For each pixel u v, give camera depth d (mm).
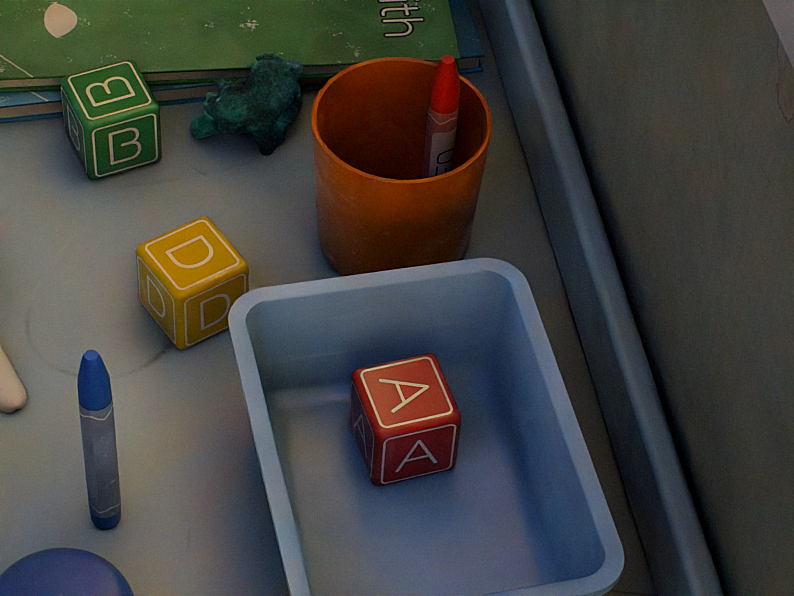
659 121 786
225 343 862
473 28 981
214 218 908
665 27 767
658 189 797
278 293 802
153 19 960
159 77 943
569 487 762
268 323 808
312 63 946
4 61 937
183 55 946
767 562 711
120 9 964
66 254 890
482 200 923
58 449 822
